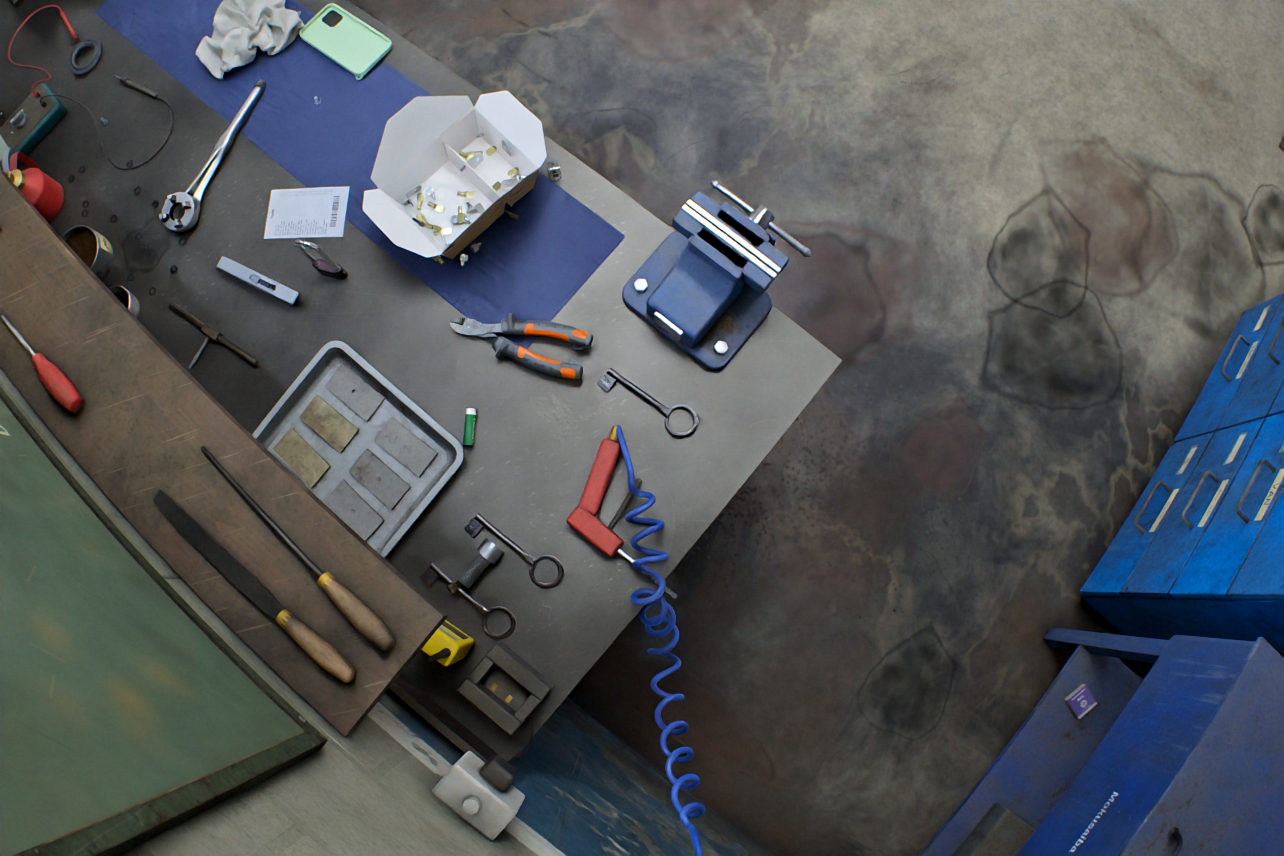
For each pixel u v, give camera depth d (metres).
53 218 1.273
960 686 2.032
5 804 0.375
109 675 0.592
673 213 2.187
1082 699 1.795
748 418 1.228
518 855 0.942
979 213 2.188
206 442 0.934
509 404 1.232
